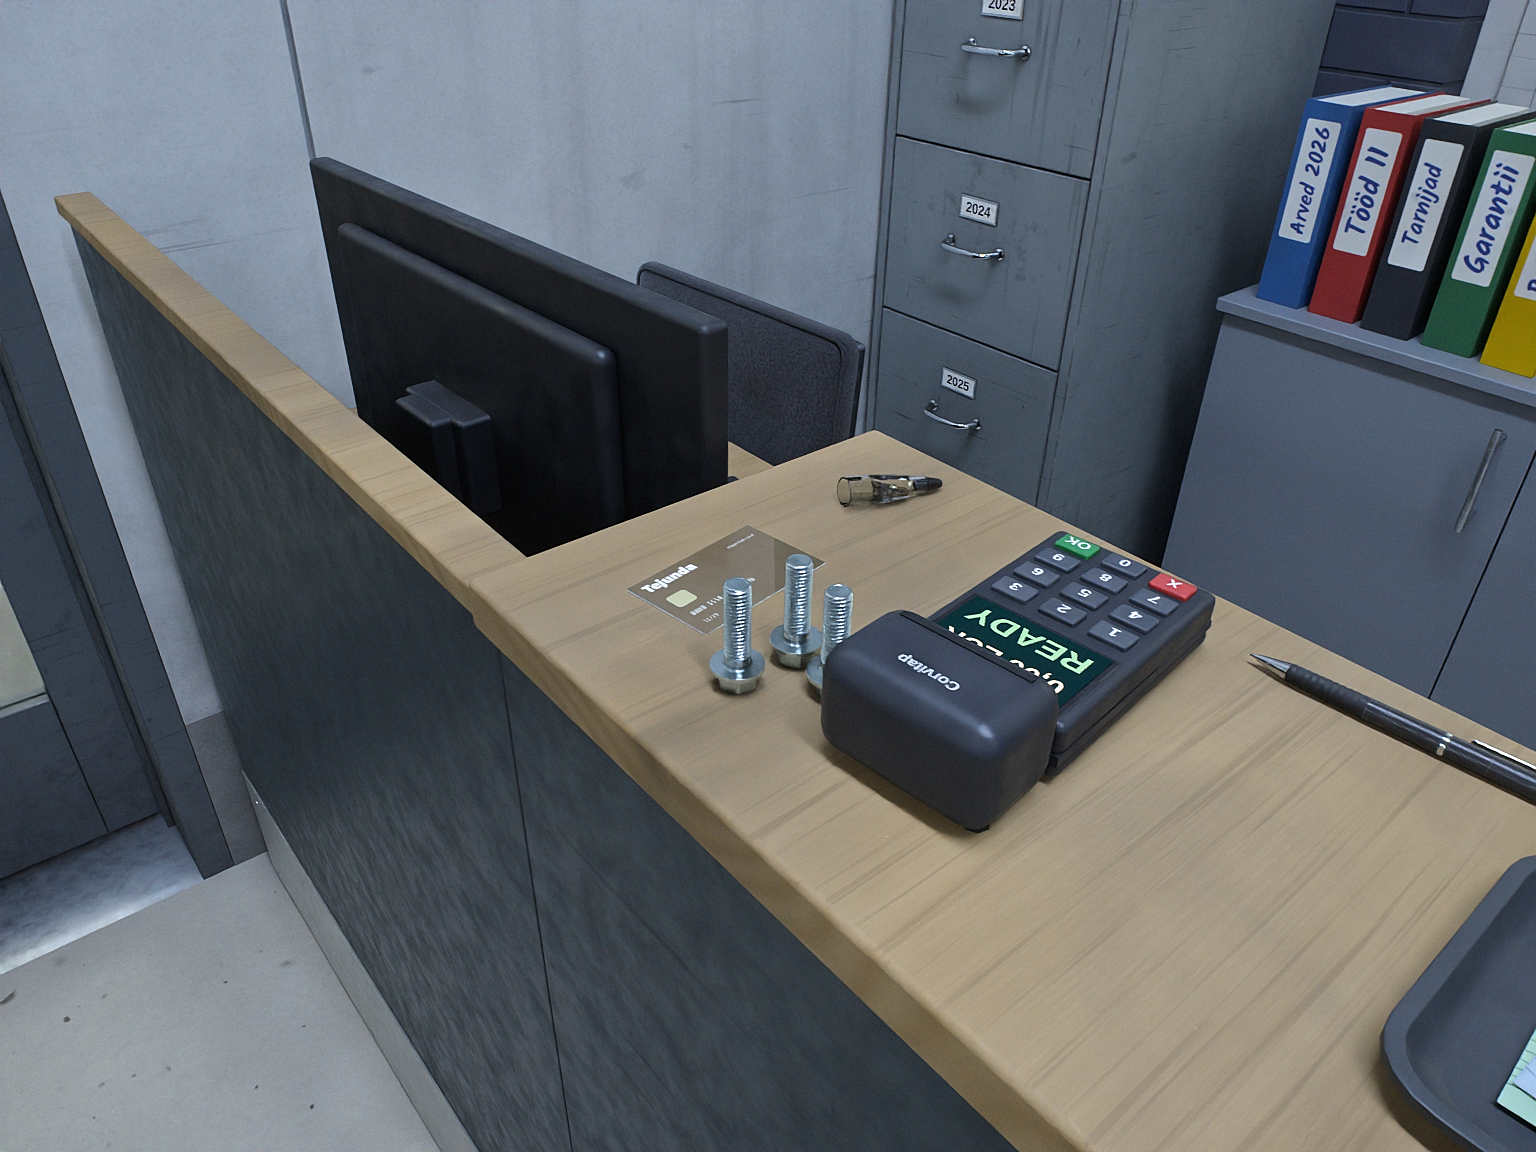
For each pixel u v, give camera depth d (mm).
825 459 651
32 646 1608
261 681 1226
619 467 702
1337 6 1895
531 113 1554
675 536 574
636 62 1624
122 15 1199
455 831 771
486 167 1546
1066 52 1652
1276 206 2066
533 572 543
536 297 717
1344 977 348
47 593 1590
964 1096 340
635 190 1718
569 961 663
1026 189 1792
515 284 732
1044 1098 313
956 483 628
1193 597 478
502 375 754
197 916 1690
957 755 375
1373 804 414
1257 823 405
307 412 721
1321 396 1782
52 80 1184
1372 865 388
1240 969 351
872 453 659
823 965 409
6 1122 1403
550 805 591
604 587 532
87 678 1682
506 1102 960
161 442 1212
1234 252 2037
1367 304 1716
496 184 1566
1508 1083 312
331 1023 1538
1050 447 1936
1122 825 404
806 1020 436
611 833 534
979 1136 364
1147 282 1886
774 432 1463
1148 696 468
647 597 524
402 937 1080
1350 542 1827
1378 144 1631
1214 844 396
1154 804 413
